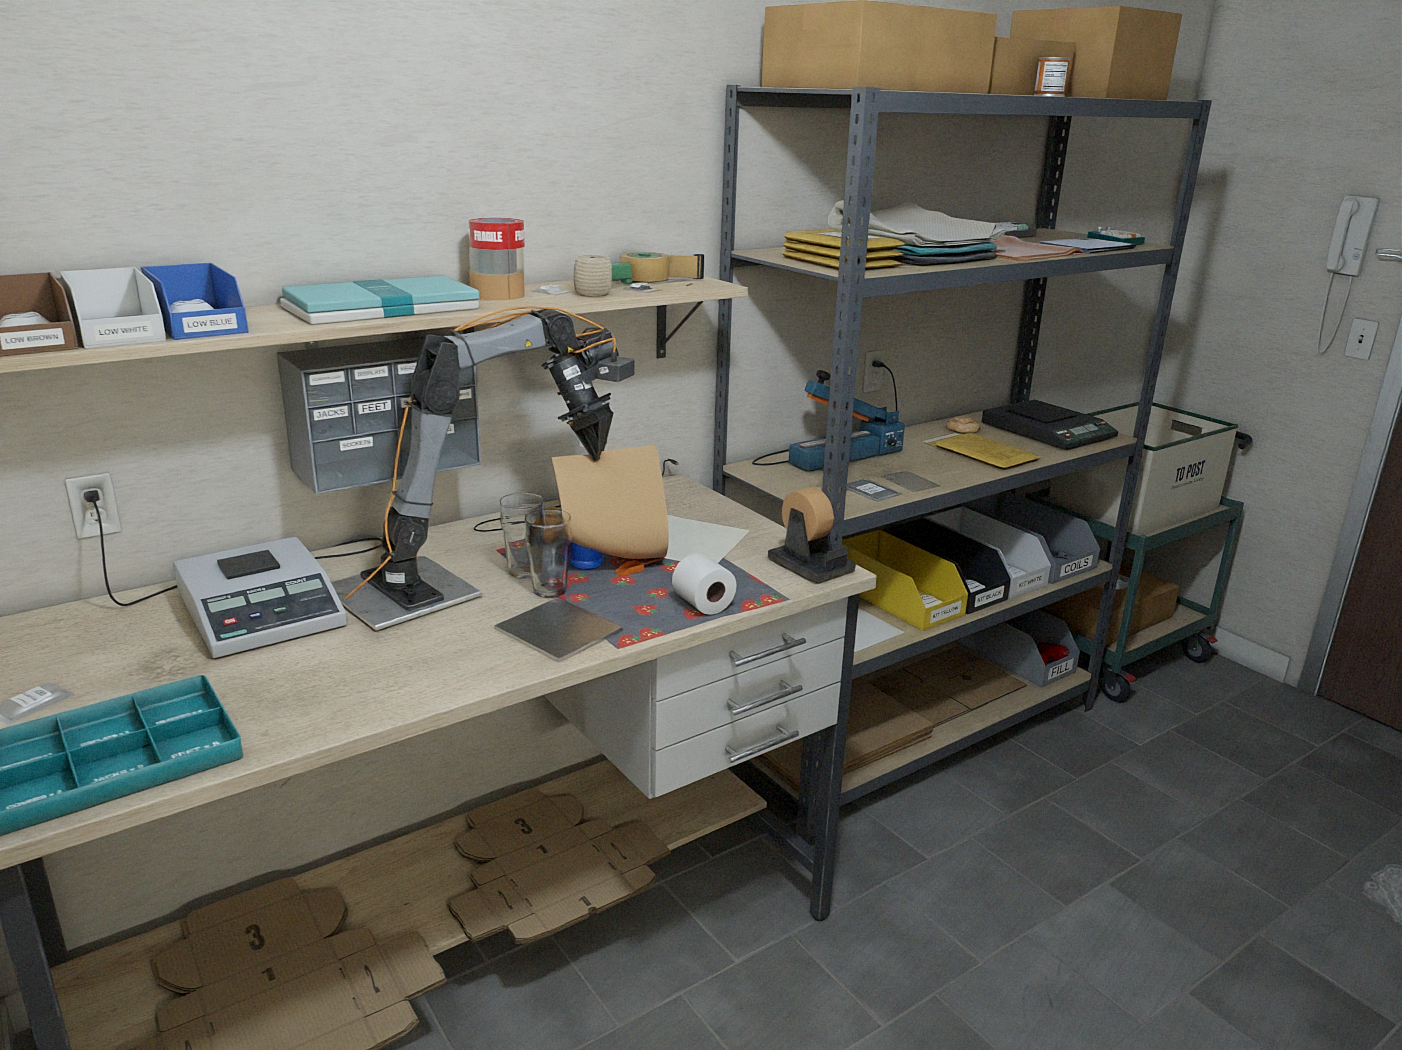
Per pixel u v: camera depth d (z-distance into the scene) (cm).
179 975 199.2
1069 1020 218.8
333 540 214.5
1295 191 317.2
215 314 166.5
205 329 166.3
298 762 147.4
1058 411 305.4
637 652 177.9
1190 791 293.3
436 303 189.0
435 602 188.9
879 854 265.2
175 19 169.8
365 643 177.2
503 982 224.0
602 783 261.0
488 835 239.4
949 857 265.0
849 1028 215.4
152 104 171.8
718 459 263.9
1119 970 231.8
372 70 189.7
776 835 249.2
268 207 187.0
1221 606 363.6
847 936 238.9
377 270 201.9
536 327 188.5
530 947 233.4
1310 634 340.1
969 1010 220.4
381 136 194.3
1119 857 266.7
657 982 225.1
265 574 185.4
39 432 177.6
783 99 241.9
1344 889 258.0
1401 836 277.5
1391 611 318.6
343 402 190.2
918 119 269.8
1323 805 288.9
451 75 198.1
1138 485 314.7
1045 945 238.1
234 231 185.1
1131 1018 219.7
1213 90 331.2
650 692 188.9
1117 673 333.1
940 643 272.3
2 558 180.6
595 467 201.4
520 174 212.3
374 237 199.5
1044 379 337.1
